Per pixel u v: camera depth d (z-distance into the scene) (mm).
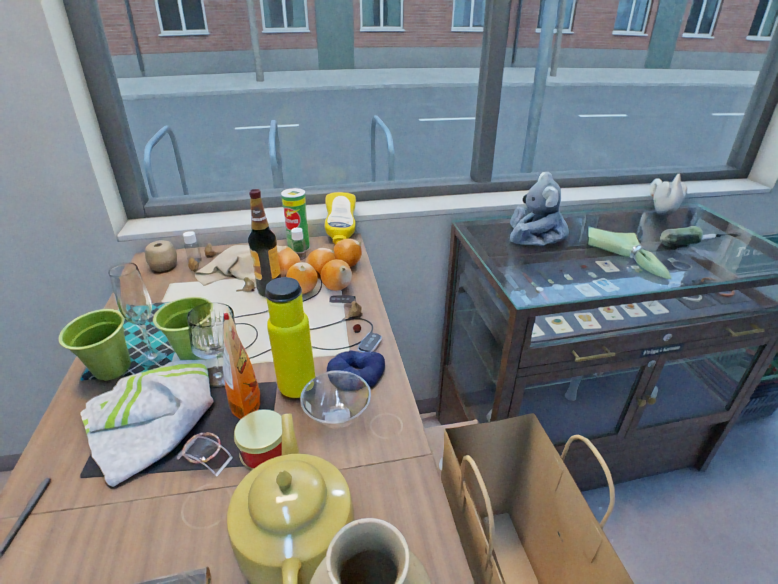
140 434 762
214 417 820
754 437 1903
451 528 650
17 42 1046
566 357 1226
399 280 1635
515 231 1349
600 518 1605
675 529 1563
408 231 1539
